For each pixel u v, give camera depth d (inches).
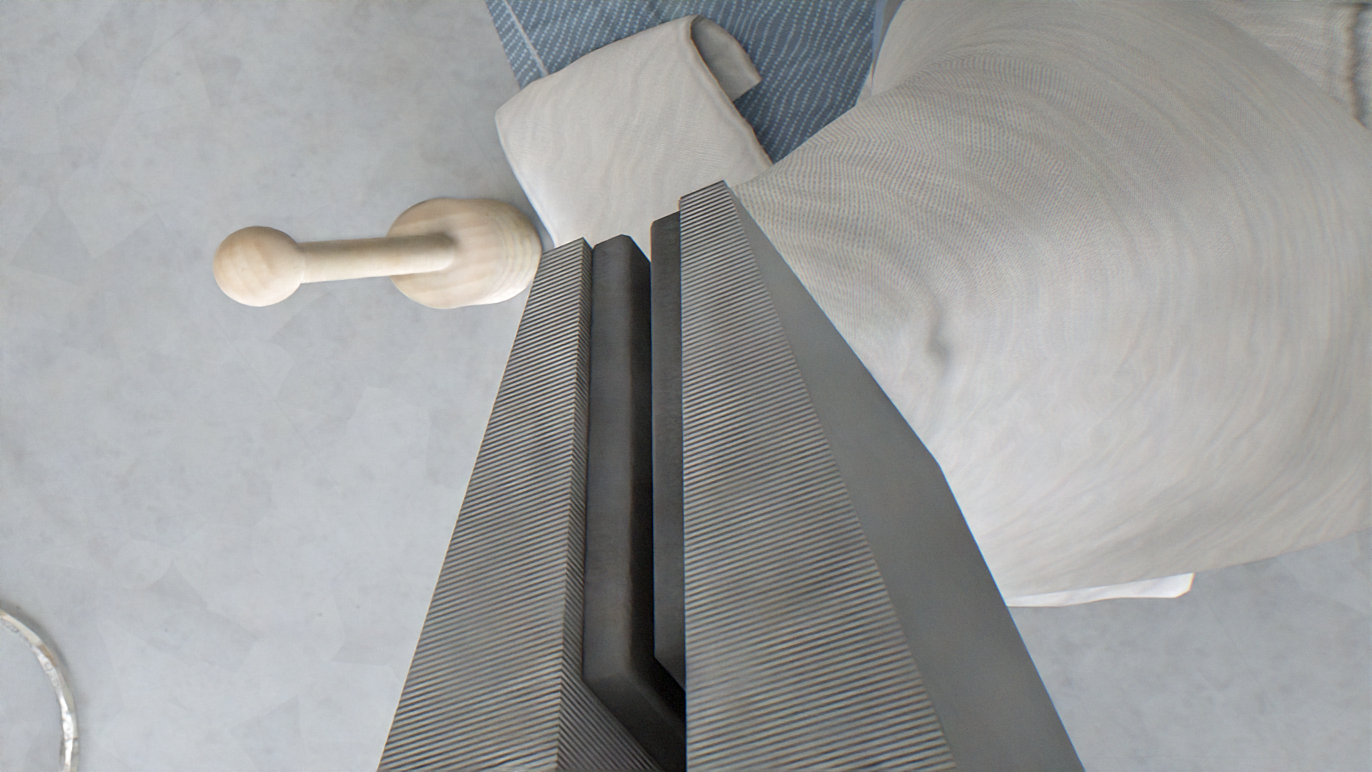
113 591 18.25
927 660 3.31
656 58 15.49
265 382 17.65
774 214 5.17
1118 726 15.36
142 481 18.10
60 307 18.31
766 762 3.22
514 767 3.51
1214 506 10.60
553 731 3.53
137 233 18.01
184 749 18.07
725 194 4.45
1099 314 6.93
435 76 17.00
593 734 3.62
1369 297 9.69
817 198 5.39
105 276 18.14
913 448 4.62
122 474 18.16
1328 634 14.83
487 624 3.83
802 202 5.31
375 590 17.38
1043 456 8.23
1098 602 15.37
